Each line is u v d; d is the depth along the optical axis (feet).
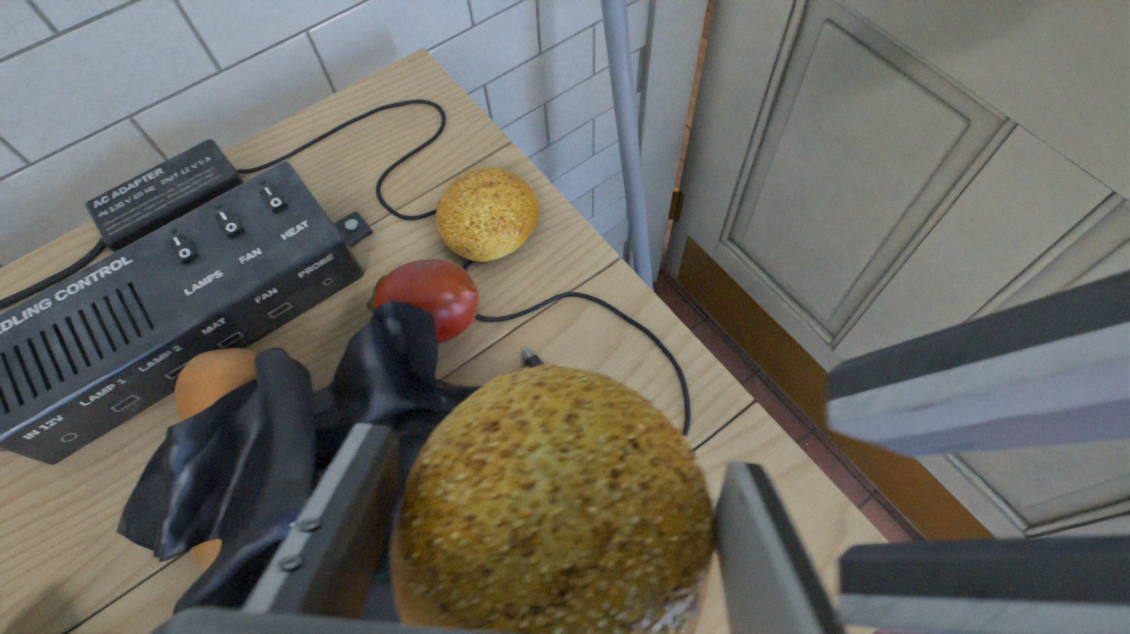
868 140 2.630
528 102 2.590
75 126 1.611
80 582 1.279
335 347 1.489
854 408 0.272
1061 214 2.113
